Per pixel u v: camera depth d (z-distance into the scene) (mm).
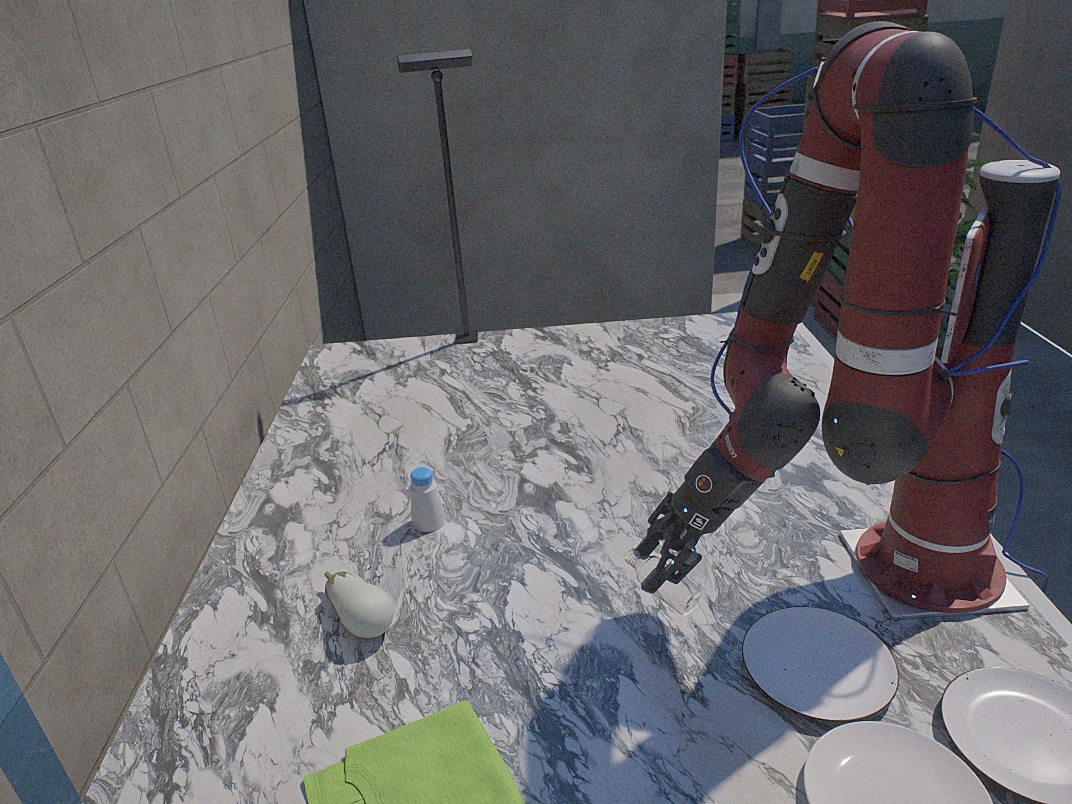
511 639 1145
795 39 8569
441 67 1787
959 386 1029
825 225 966
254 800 943
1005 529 2617
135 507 1255
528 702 1043
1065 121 3587
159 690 1104
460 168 2819
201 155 1627
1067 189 3607
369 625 1118
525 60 2654
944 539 1107
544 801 917
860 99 805
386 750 980
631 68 2678
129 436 1253
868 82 792
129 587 1219
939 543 1113
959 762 905
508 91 2700
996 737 942
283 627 1198
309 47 2589
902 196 788
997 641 1082
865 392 890
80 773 1059
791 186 971
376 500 1478
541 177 2845
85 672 1088
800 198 963
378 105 2707
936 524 1103
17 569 963
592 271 3024
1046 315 3818
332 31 2591
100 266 1205
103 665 1133
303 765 981
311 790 944
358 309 3046
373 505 1465
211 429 1574
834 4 3803
